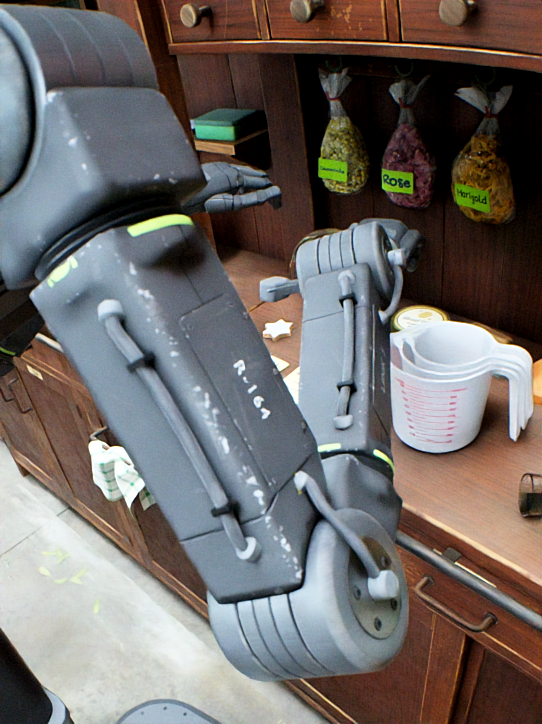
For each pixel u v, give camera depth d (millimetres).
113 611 1952
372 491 412
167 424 328
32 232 304
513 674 887
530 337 904
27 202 301
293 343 1028
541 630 639
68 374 1433
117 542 1983
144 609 1931
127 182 280
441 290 979
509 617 770
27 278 337
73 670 1850
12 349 748
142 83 300
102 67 282
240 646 383
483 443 800
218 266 338
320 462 372
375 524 380
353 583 350
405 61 720
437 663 979
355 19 544
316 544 347
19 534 2263
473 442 805
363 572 359
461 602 830
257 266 1223
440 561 714
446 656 947
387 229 595
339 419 422
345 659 347
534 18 423
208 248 335
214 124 1004
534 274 835
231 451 320
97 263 294
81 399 1471
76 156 270
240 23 643
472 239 877
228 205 715
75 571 2091
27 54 258
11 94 265
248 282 1189
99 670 1830
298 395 458
